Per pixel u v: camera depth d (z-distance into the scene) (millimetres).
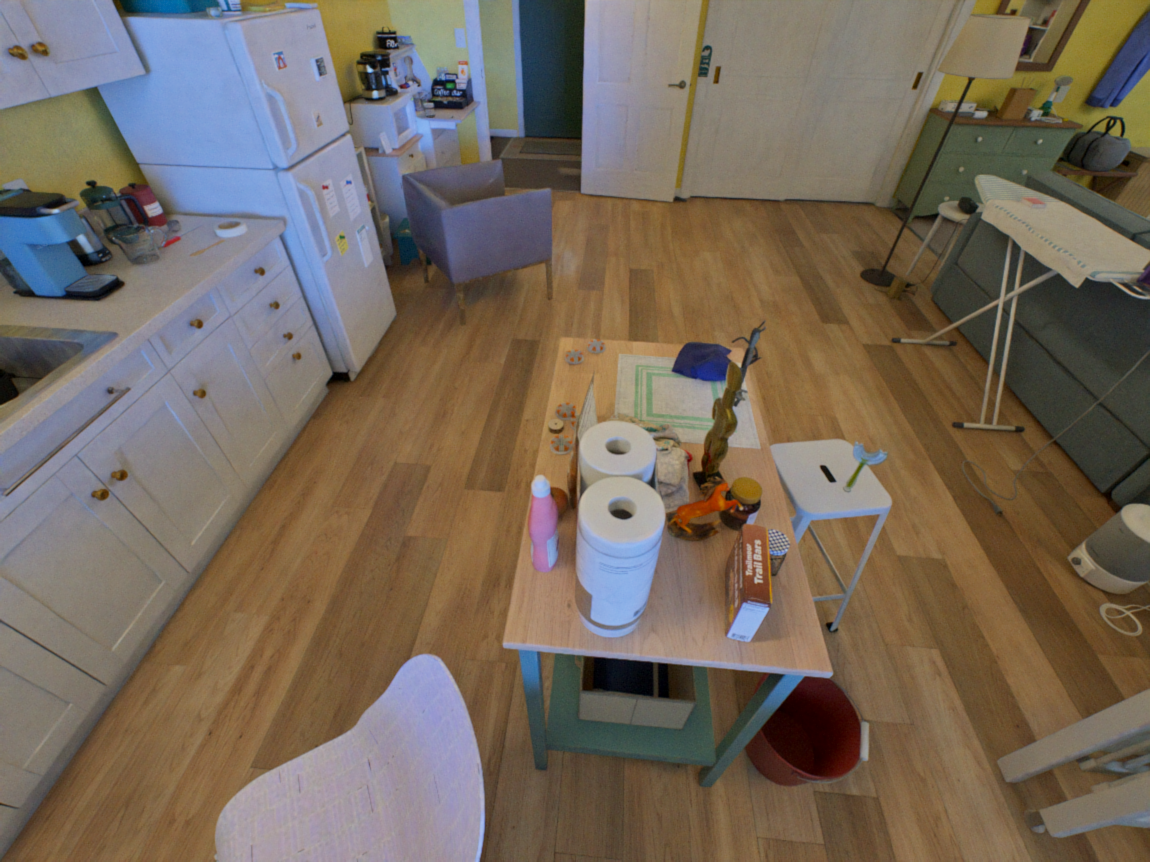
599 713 1306
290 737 1522
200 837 1348
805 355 3033
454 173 3214
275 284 2131
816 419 2613
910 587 1919
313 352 2456
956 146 4135
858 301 3524
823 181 4839
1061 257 2009
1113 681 1679
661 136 4516
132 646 1574
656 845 1351
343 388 2737
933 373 2921
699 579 946
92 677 1464
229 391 1922
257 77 1800
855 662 1711
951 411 2675
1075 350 2379
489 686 1637
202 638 1736
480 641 1743
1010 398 2763
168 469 1670
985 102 4271
